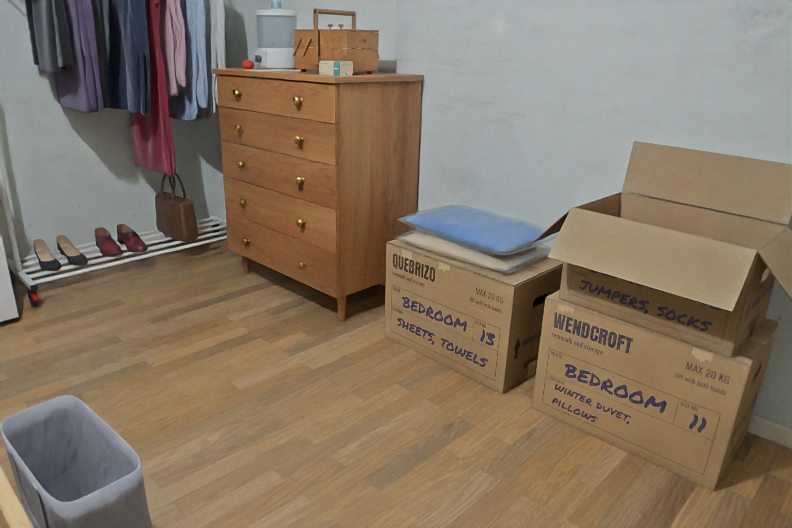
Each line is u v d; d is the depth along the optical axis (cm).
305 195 226.2
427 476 153.4
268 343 219.7
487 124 215.4
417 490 148.4
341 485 149.4
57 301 248.9
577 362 168.4
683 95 165.6
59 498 130.4
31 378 191.1
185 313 241.8
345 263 226.2
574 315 165.4
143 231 317.7
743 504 144.1
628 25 171.6
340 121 205.9
